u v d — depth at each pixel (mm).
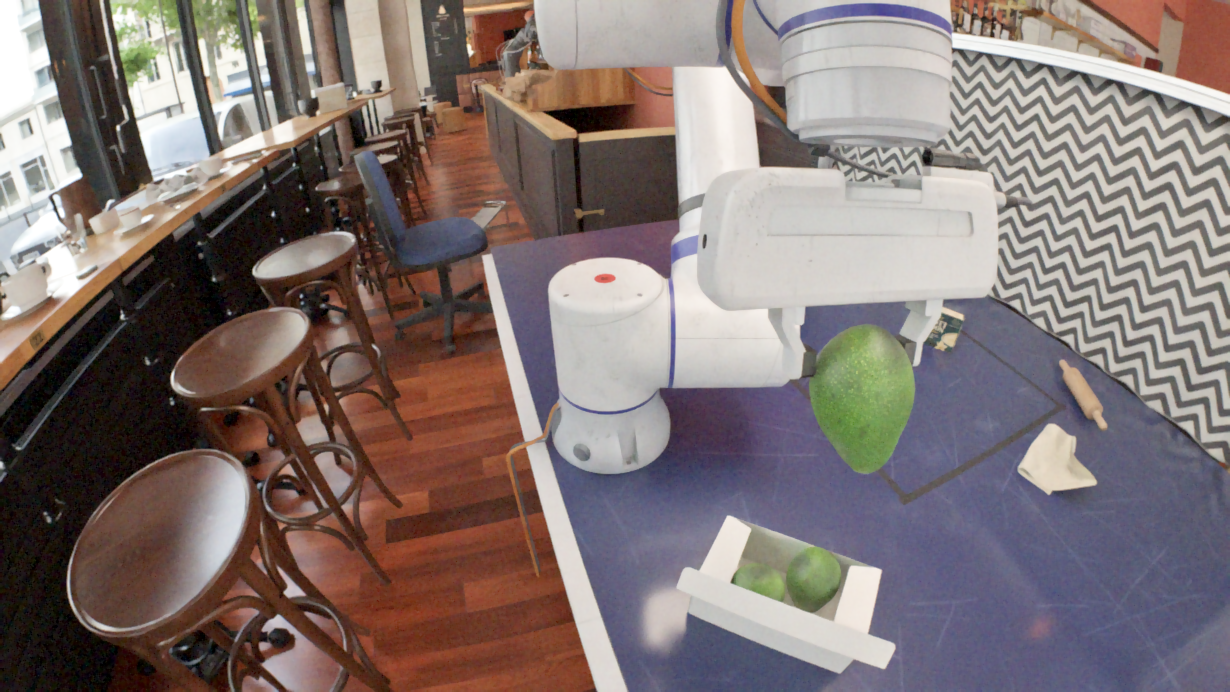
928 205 236
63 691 642
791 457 737
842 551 583
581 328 618
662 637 510
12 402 833
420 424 1962
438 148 7408
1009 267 1077
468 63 11376
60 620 741
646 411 715
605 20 299
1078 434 687
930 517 606
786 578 505
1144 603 391
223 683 981
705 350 623
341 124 4242
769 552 564
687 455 758
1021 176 974
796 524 630
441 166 6164
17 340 469
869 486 671
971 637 443
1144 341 723
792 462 728
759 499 674
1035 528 549
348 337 2576
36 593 693
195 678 540
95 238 951
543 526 1529
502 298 1235
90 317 1255
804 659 463
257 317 1134
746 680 455
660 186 2511
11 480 721
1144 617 375
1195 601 354
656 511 670
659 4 289
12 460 553
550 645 1182
